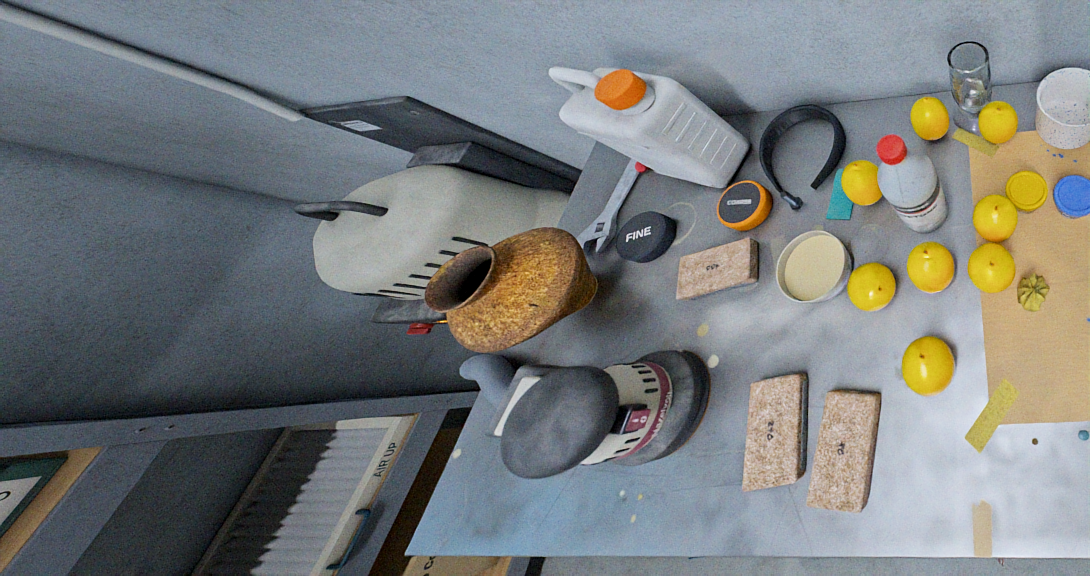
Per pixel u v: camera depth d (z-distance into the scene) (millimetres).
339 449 889
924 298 502
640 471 452
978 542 386
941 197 487
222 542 820
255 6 456
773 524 413
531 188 802
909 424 440
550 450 338
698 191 624
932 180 432
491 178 740
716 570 1097
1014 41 559
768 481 410
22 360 678
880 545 394
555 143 759
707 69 585
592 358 520
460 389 1194
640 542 420
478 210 678
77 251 726
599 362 516
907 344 479
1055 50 579
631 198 634
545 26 500
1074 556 373
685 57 561
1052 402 432
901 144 378
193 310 826
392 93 605
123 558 741
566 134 731
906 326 489
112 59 520
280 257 932
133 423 609
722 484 435
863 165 520
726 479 437
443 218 636
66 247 718
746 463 420
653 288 556
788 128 661
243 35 493
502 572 1043
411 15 476
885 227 555
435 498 465
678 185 635
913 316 494
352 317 1028
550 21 493
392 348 1091
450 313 449
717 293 536
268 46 510
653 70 583
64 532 560
